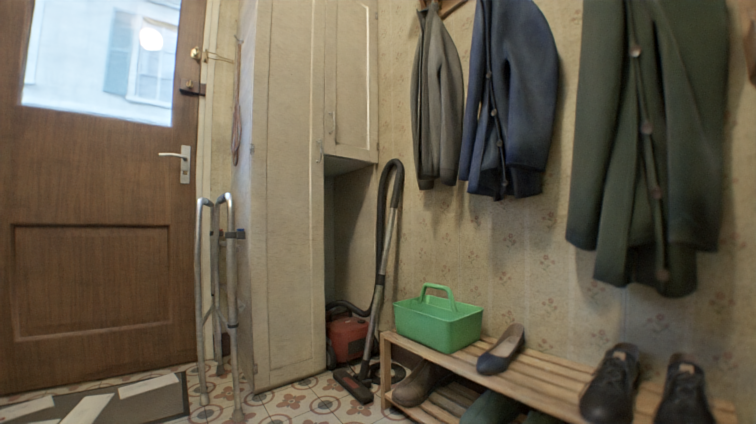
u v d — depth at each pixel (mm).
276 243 1127
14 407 790
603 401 473
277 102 1138
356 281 1608
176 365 1255
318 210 1243
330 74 1294
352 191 1647
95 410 847
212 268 1340
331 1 1301
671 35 472
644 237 500
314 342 1212
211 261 1342
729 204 491
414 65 1059
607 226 555
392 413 956
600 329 687
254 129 1072
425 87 1019
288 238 1159
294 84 1187
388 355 991
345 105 1353
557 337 774
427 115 1019
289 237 1162
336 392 1092
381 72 1463
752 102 456
